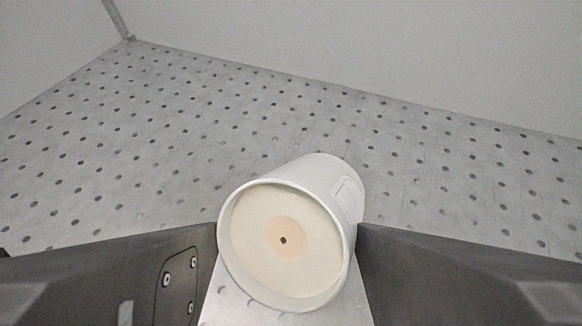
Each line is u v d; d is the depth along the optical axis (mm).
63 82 726
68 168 551
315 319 382
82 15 733
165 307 69
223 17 678
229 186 519
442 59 556
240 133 603
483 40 504
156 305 64
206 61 778
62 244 454
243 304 395
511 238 450
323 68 680
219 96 682
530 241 447
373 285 96
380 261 89
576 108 534
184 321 82
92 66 771
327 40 620
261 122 623
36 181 533
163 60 785
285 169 117
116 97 686
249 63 759
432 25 516
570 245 443
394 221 471
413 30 535
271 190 112
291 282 117
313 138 591
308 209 108
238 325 379
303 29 621
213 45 758
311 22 602
